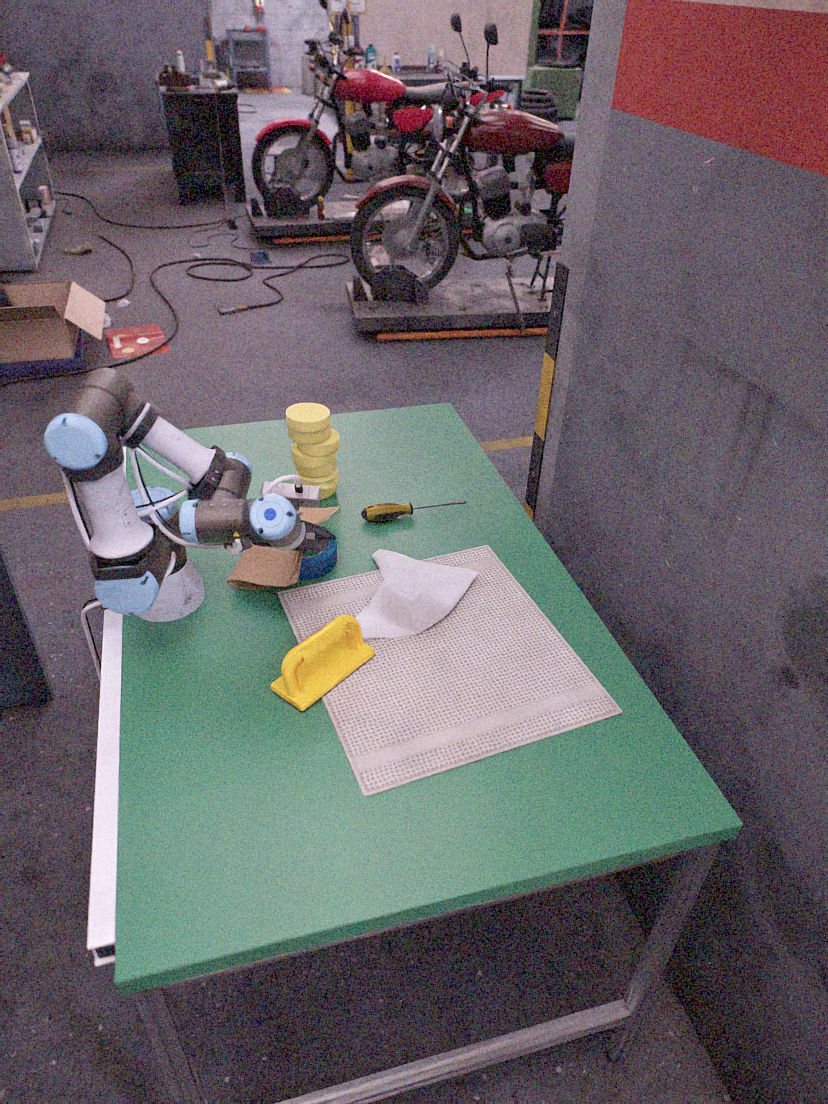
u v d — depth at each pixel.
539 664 1.277
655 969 1.297
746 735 1.273
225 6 12.075
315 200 5.977
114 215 6.366
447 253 4.405
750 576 1.205
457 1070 1.322
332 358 4.191
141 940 0.906
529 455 3.414
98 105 8.200
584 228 1.532
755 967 1.344
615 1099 1.476
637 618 1.557
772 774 1.224
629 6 1.288
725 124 1.112
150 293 4.922
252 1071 1.497
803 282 1.016
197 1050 1.524
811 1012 1.217
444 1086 1.486
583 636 1.338
